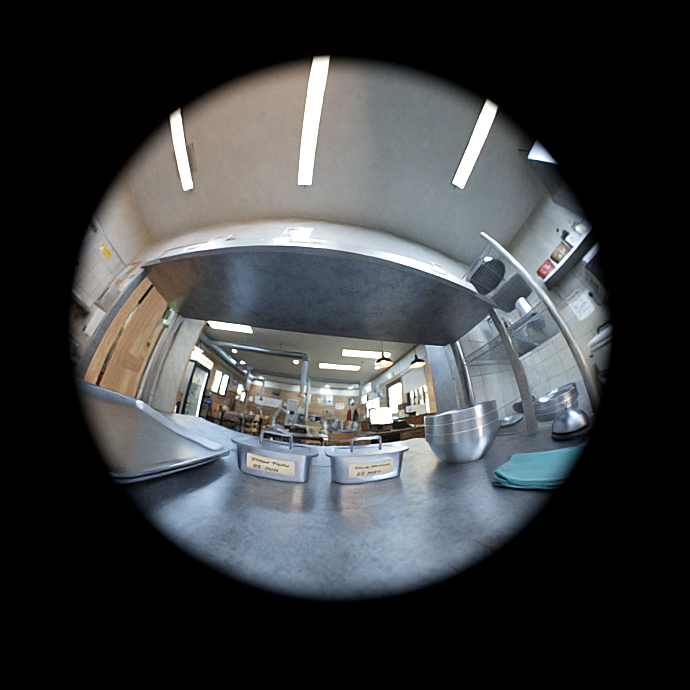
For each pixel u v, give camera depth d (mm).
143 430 87
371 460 209
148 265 178
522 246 759
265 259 242
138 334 531
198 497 52
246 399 5883
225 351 4043
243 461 168
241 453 176
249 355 4113
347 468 198
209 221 981
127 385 371
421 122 322
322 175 815
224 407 3738
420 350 3041
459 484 103
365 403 6178
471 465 142
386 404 4195
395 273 266
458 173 570
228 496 80
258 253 229
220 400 3804
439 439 215
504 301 592
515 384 507
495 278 478
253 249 219
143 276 181
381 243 1030
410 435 1553
